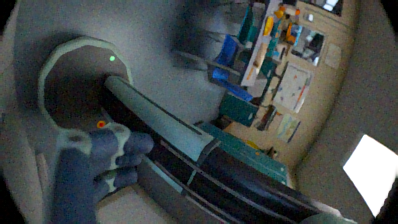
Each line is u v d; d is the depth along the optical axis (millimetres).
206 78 2055
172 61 1272
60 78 374
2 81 132
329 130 2037
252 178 281
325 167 1623
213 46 1792
